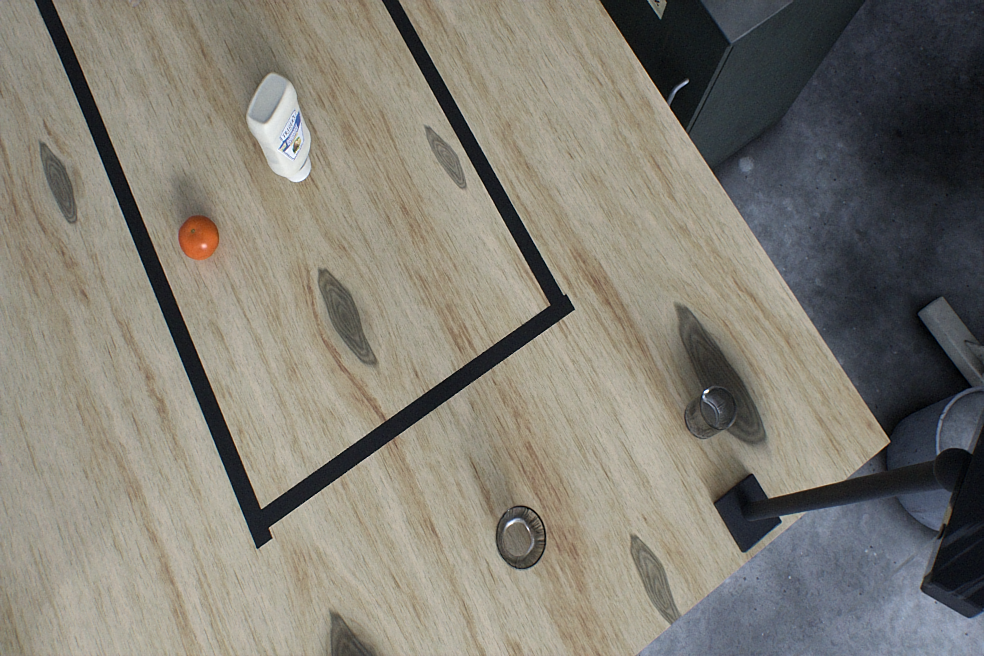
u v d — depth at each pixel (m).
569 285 0.919
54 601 0.820
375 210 0.947
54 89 0.994
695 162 0.965
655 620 0.815
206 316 0.908
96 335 0.902
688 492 0.852
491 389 0.884
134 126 0.979
